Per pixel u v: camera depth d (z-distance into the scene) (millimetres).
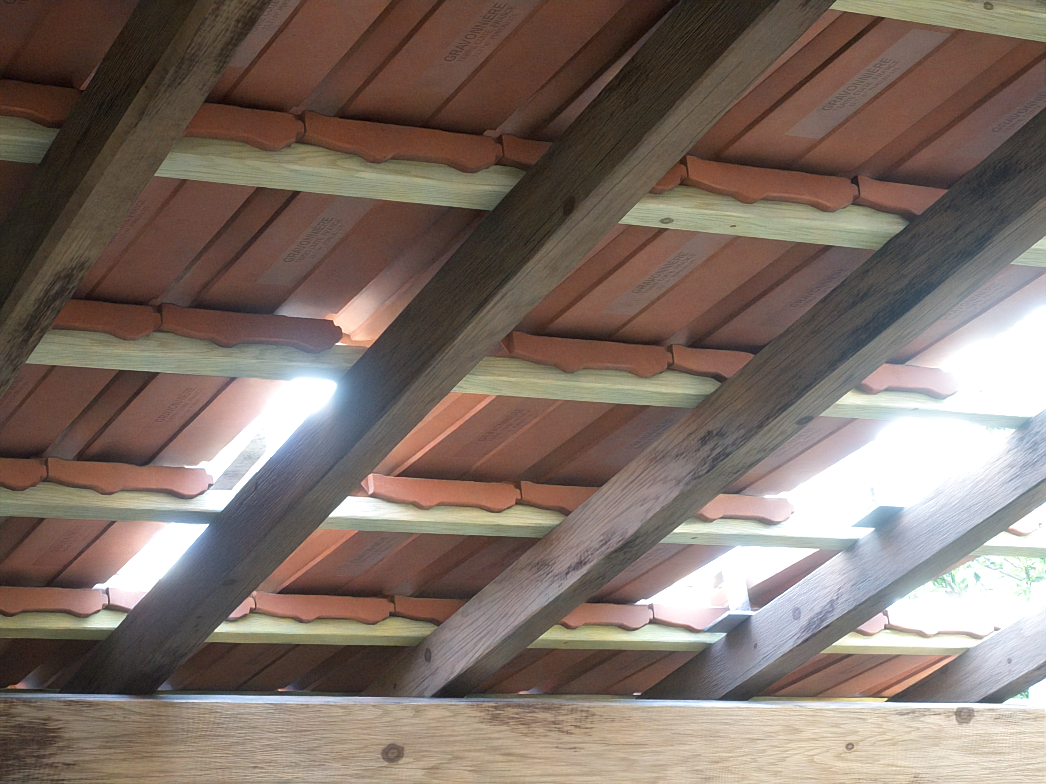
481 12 2269
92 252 2291
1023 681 3879
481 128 2473
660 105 2233
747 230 2616
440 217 2618
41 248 2284
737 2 2135
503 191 2470
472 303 2522
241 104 2374
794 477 3378
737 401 2912
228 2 1973
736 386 2916
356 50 2334
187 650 3234
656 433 3165
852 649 3888
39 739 3171
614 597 3701
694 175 2559
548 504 3253
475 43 2321
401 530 3202
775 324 2956
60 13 2185
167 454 3035
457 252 2557
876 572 3426
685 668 3823
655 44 2247
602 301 2834
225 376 2742
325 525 3152
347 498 3148
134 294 2670
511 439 3122
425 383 2635
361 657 3735
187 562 3145
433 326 2594
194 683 3766
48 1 2170
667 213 2558
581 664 3950
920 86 2493
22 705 3164
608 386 2909
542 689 4062
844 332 2739
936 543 3317
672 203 2552
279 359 2734
